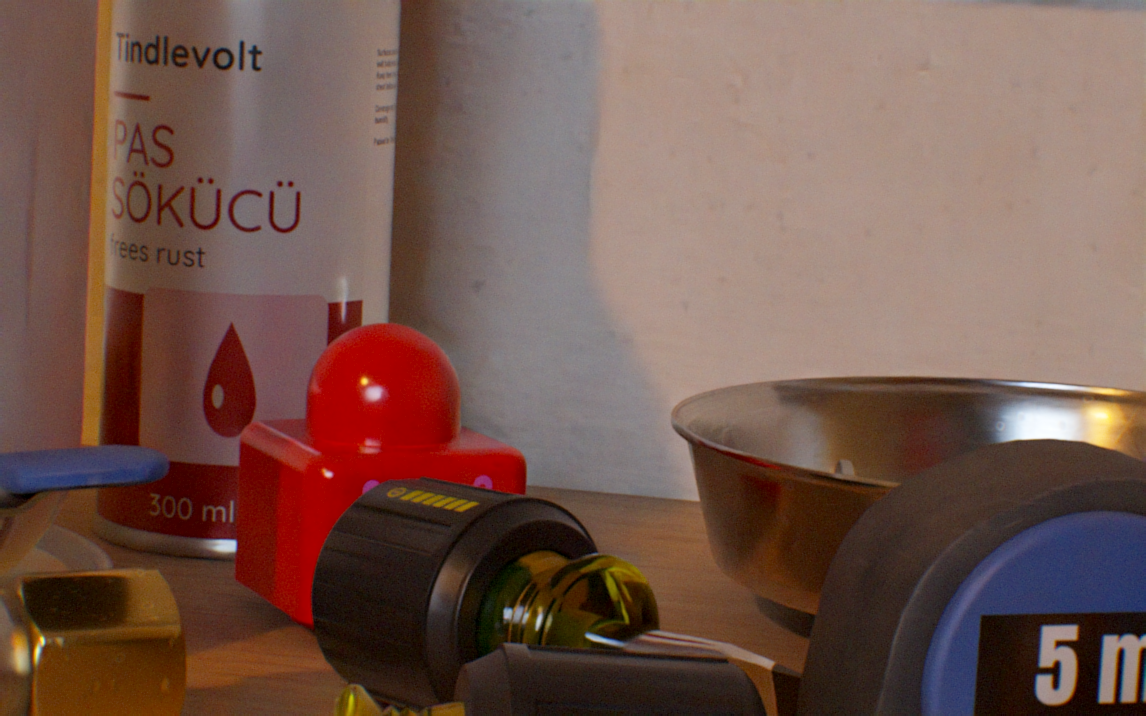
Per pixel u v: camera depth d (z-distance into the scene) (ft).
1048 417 2.320
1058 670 1.476
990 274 2.450
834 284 2.481
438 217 2.555
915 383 2.328
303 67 2.170
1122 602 1.481
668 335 2.520
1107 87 2.410
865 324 2.479
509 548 1.734
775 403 2.258
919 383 2.329
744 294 2.500
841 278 2.479
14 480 1.615
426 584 1.721
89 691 1.627
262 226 2.178
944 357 2.467
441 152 2.547
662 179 2.505
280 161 2.175
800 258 2.485
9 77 1.717
